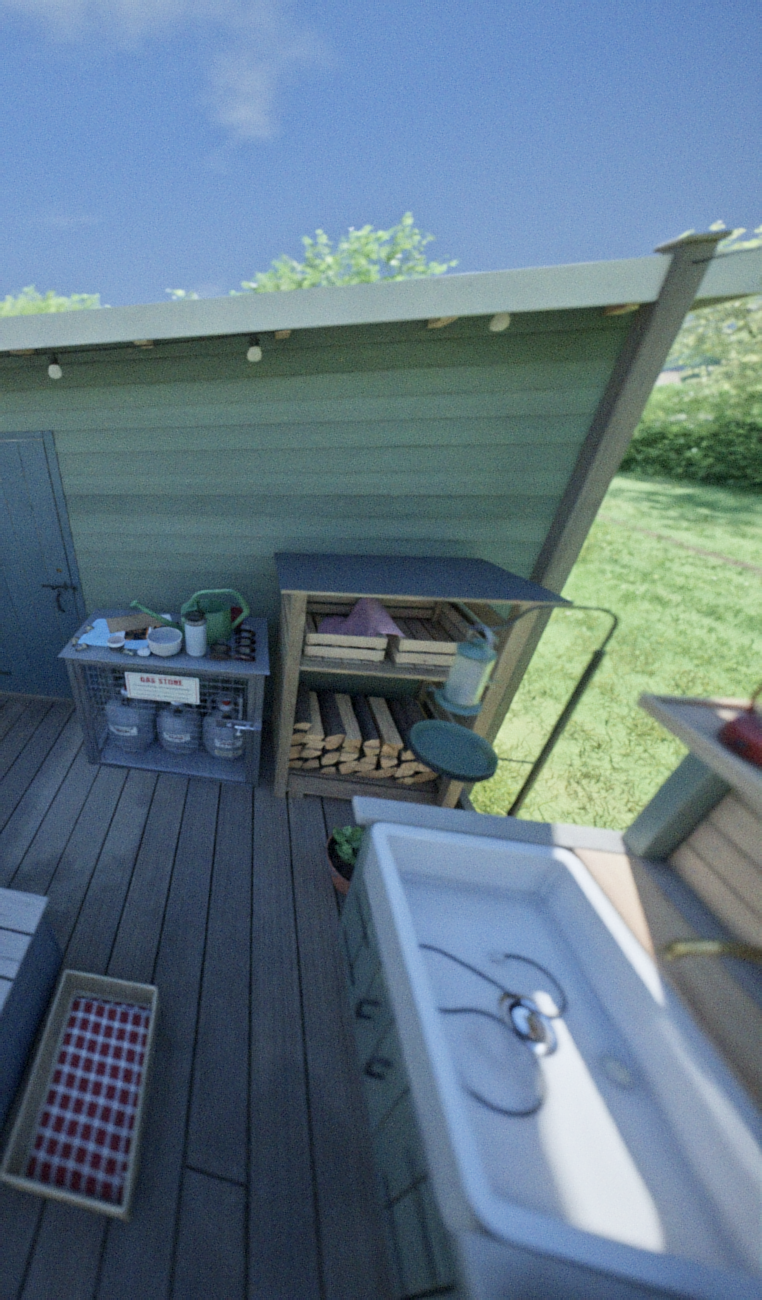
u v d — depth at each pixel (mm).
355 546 1745
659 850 879
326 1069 1103
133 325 1290
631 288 1037
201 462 1701
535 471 1488
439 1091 622
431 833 979
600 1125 678
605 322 1259
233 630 1867
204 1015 1209
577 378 1337
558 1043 764
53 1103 1061
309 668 1491
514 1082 723
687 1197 615
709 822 813
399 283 1122
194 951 1352
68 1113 1045
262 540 1815
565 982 843
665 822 844
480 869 979
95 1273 855
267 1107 1047
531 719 2588
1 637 2406
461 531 1632
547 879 951
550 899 948
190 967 1314
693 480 8663
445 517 1616
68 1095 1073
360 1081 1081
